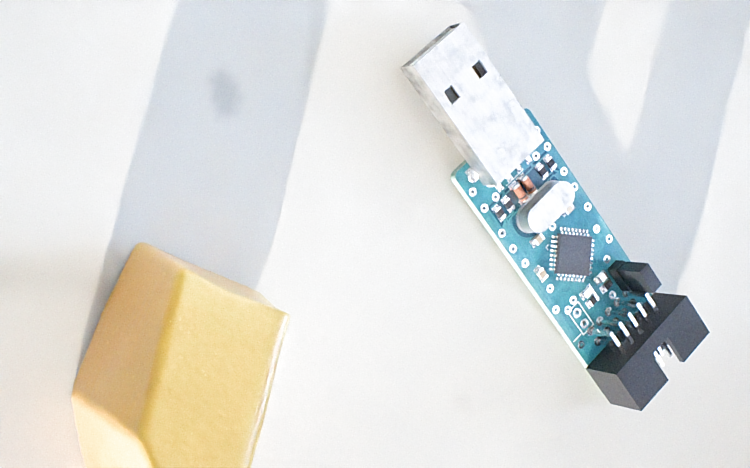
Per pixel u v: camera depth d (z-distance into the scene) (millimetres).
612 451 213
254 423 154
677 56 218
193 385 152
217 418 152
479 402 200
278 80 184
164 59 176
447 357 198
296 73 185
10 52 166
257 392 156
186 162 178
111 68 173
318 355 187
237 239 181
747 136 226
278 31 184
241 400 155
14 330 167
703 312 221
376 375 192
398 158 193
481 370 200
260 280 183
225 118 180
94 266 172
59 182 170
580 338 207
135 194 174
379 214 192
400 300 194
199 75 178
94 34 171
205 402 152
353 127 190
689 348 207
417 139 195
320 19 187
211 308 157
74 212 171
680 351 206
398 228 193
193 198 178
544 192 200
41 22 168
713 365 223
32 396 168
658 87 216
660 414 217
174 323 154
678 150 218
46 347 169
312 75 186
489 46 200
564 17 207
